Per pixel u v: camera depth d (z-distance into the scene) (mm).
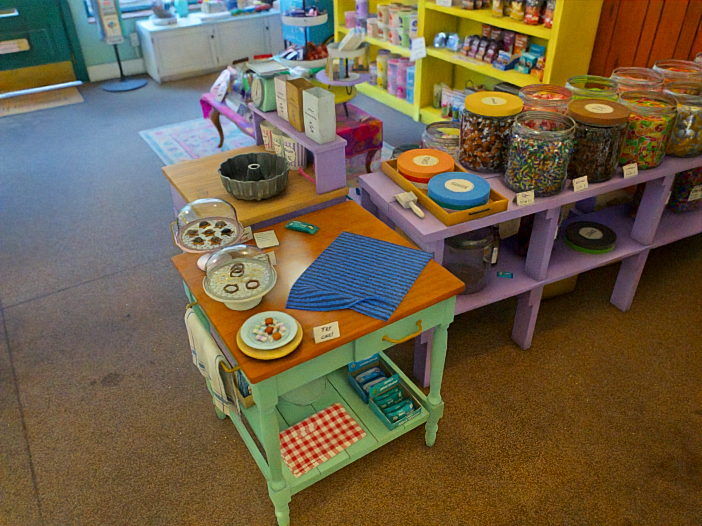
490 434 2171
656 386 2353
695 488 1969
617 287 2739
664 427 2183
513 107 2115
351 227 1976
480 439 2153
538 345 2566
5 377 2464
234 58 6102
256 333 1485
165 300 2885
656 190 2402
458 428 2197
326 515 1912
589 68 3699
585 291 2882
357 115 3804
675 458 2069
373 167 4100
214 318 1589
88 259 3204
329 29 5659
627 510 1907
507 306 2796
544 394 2329
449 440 2152
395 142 4478
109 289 2970
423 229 1901
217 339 2496
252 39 6113
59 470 2075
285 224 2001
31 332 2703
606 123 2013
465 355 2522
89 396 2366
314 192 2109
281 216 2048
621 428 2182
